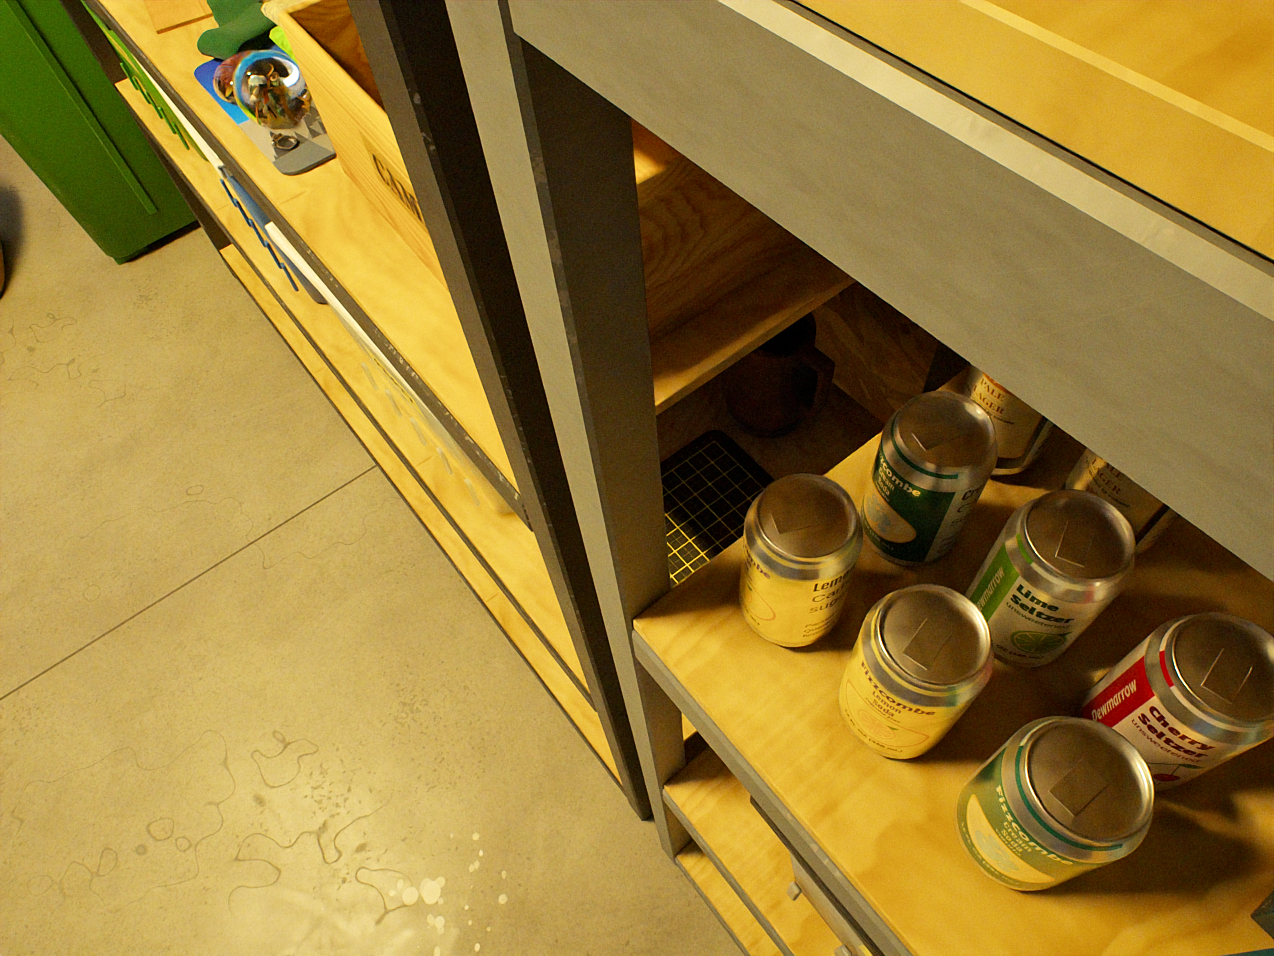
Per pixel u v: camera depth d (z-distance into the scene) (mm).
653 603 578
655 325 686
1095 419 142
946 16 127
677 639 562
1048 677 531
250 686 1656
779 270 736
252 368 2104
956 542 585
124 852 1505
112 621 1754
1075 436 148
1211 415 124
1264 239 108
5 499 1941
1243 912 456
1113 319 128
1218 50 112
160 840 1512
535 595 1096
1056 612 457
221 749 1593
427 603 1724
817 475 479
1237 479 126
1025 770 387
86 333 2211
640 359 376
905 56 137
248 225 1465
